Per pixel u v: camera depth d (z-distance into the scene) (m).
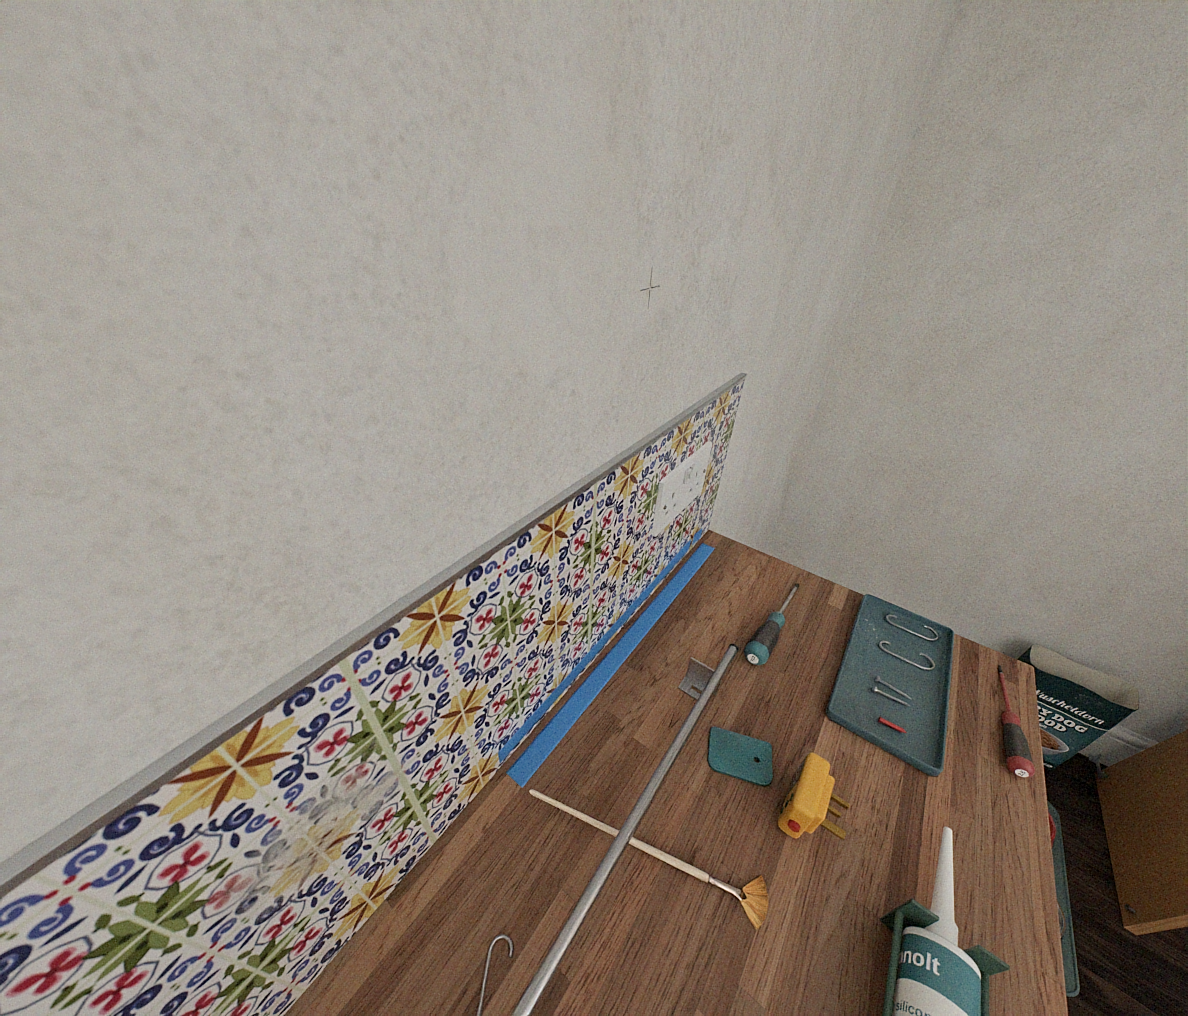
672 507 0.599
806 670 0.593
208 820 0.221
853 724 0.518
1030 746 0.518
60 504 0.144
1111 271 0.955
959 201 1.042
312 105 0.156
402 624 0.278
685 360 0.488
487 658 0.375
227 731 0.210
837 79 0.535
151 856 0.204
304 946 0.322
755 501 1.178
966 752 0.510
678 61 0.299
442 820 0.420
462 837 0.429
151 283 0.141
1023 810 0.463
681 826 0.442
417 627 0.291
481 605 0.339
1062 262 0.990
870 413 1.357
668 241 0.372
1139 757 1.267
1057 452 1.141
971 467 1.265
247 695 0.221
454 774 0.405
